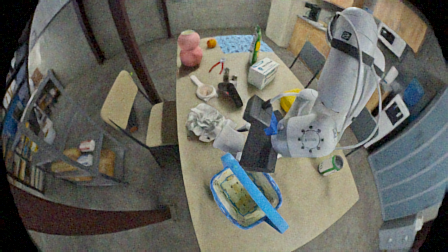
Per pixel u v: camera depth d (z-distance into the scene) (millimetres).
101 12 1279
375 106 1096
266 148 250
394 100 693
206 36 2663
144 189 1021
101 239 602
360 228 722
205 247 313
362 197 943
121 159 1050
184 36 583
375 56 126
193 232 870
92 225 190
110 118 500
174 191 1048
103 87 1767
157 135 825
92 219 205
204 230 347
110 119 499
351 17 88
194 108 587
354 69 114
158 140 806
